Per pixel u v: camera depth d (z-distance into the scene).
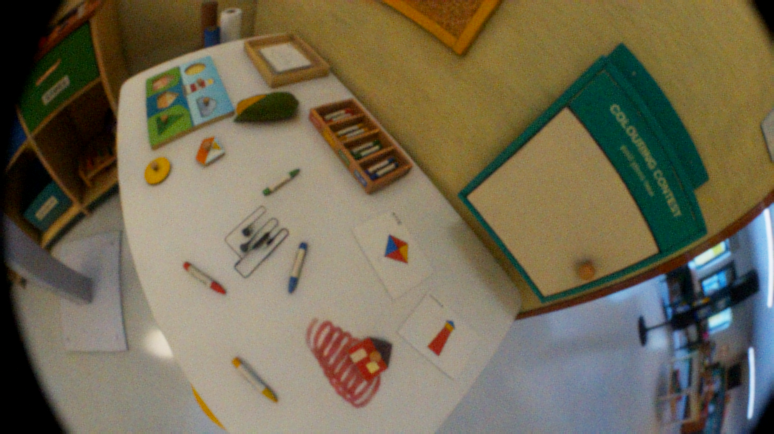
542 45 0.291
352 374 0.321
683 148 0.195
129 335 0.409
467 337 0.429
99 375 0.231
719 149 0.145
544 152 0.269
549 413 0.951
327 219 0.426
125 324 0.416
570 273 0.312
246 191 0.379
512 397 0.931
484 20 0.316
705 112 0.146
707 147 0.163
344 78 0.630
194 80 0.401
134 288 0.494
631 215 0.217
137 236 0.245
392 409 0.315
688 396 2.343
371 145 0.533
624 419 1.144
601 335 1.443
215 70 0.442
